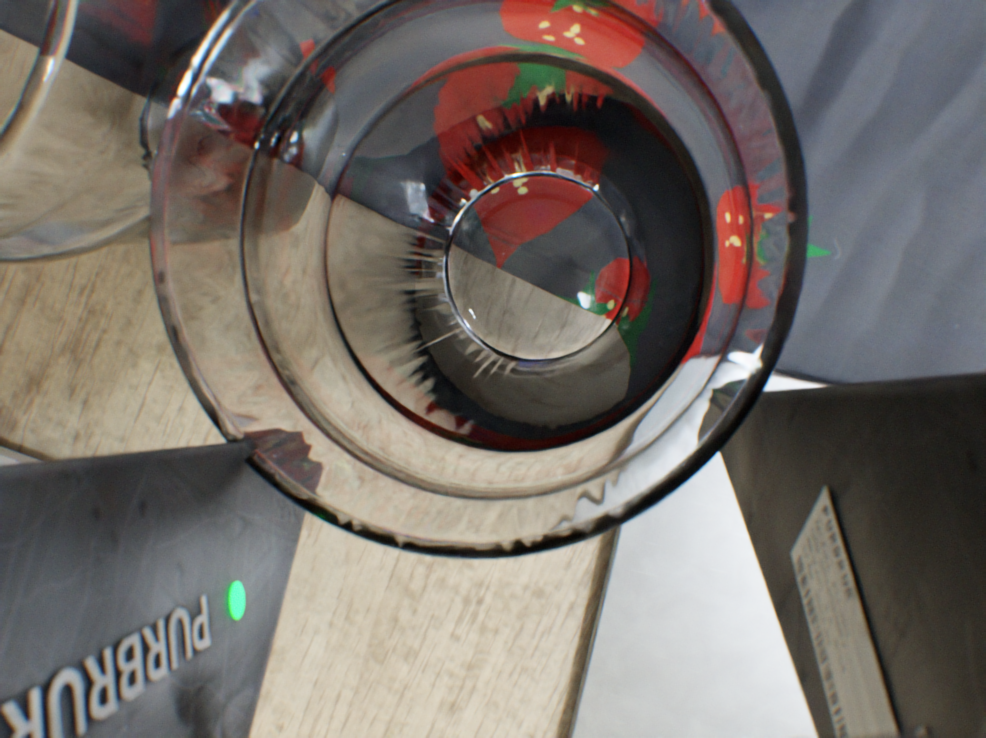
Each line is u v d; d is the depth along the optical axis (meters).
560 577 0.266
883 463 0.069
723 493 0.248
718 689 0.255
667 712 0.259
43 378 0.282
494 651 0.272
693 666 0.256
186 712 0.089
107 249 0.274
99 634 0.074
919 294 0.242
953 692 0.060
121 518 0.080
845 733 0.085
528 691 0.272
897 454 0.066
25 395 0.283
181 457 0.094
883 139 0.238
